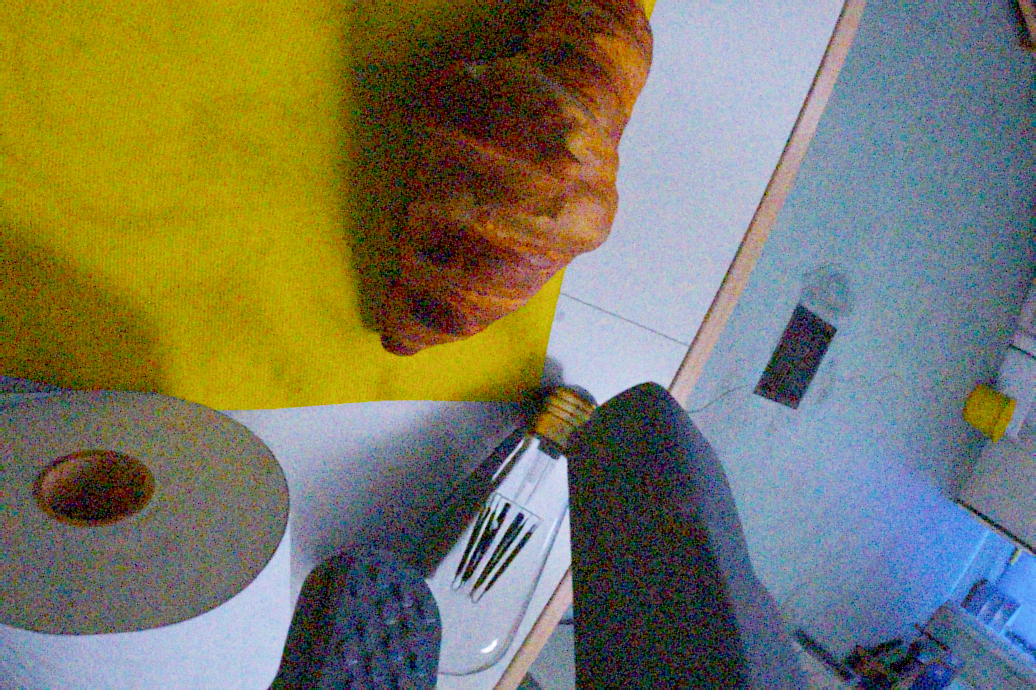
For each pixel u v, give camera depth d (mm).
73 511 163
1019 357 3210
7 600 108
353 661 67
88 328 186
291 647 69
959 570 5073
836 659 2853
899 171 1943
